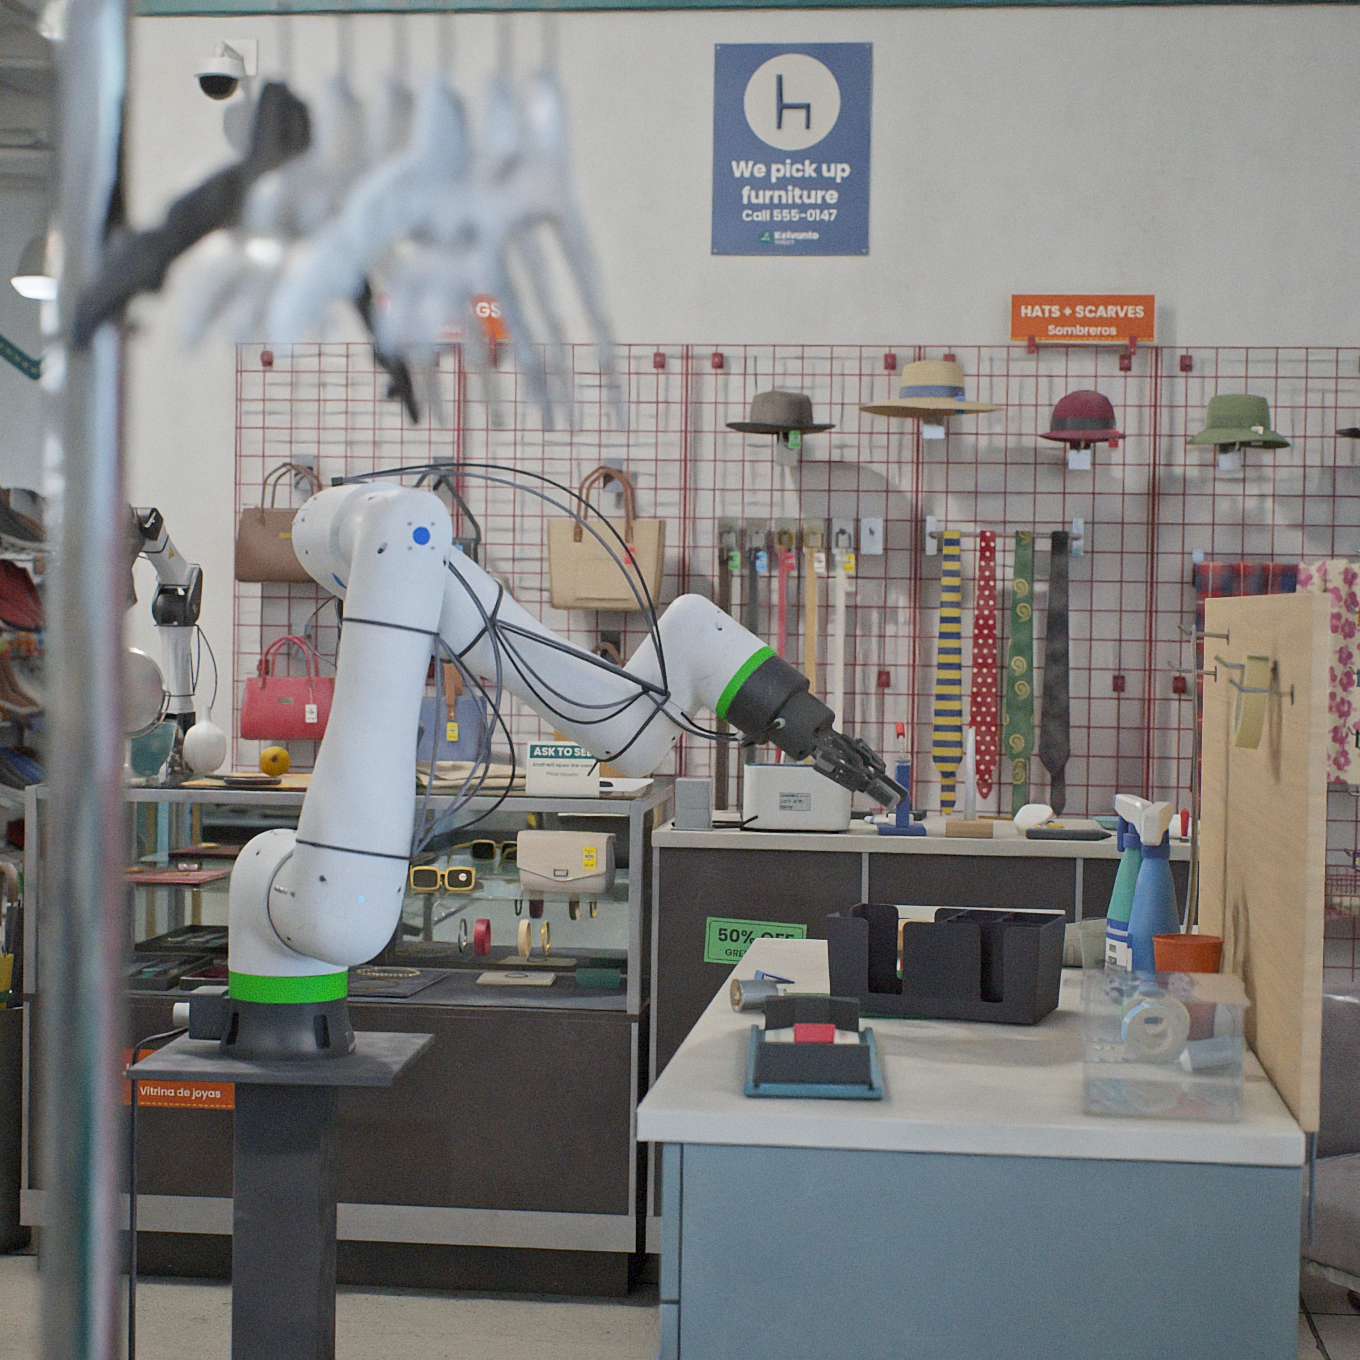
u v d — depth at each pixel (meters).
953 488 6.971
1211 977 2.960
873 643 7.006
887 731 7.008
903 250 6.969
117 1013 0.999
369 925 2.825
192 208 0.884
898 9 6.954
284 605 7.188
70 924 0.990
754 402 6.734
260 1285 3.003
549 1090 5.075
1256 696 2.741
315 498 3.021
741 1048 2.864
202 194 0.896
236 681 7.169
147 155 7.198
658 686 3.172
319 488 7.060
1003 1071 2.747
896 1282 2.489
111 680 0.992
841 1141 2.487
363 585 2.849
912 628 6.993
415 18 7.103
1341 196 6.836
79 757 0.988
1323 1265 4.247
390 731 2.842
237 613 7.170
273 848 2.964
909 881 4.984
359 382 7.147
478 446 7.114
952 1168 2.480
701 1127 2.502
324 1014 2.998
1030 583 6.800
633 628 7.079
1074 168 6.913
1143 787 6.898
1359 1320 5.030
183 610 5.793
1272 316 6.864
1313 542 6.868
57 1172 0.993
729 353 7.030
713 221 7.020
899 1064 2.779
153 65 7.189
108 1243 0.999
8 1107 5.366
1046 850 4.938
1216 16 6.860
